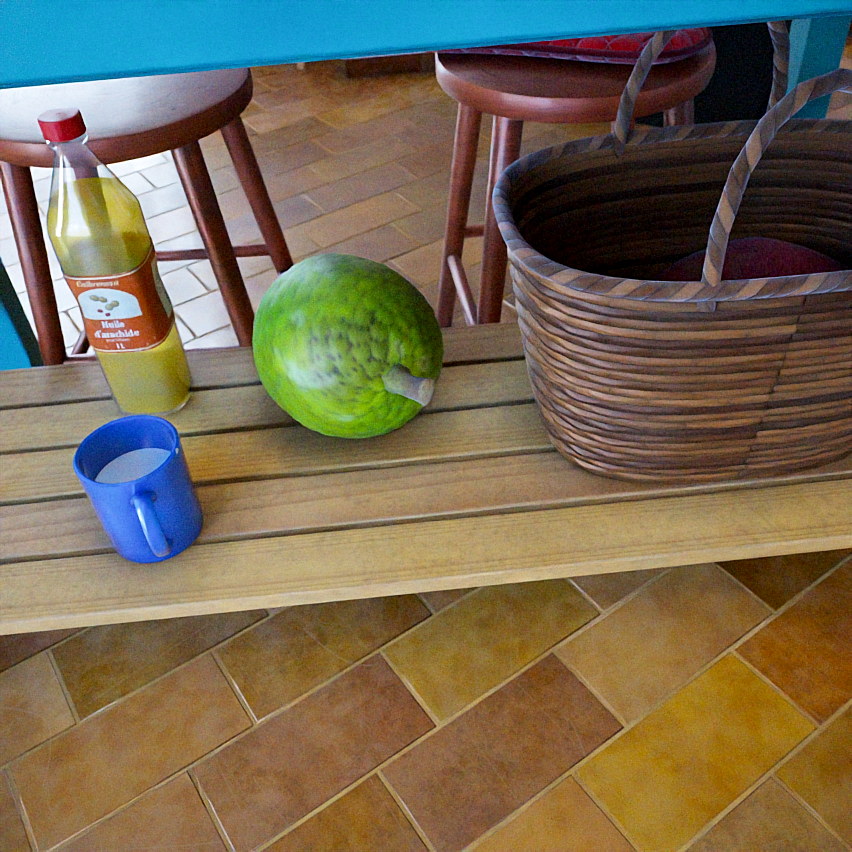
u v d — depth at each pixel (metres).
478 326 0.920
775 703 0.816
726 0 0.336
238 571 0.687
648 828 0.737
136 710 0.850
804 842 0.721
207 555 0.702
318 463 0.775
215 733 0.827
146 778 0.797
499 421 0.804
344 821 0.757
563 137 1.795
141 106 0.852
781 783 0.761
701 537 0.686
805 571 0.929
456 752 0.799
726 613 0.895
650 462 0.709
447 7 0.329
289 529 0.720
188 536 0.701
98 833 0.761
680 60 0.860
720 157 0.766
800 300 0.580
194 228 1.591
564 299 0.610
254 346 0.751
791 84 1.053
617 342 0.616
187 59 0.334
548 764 0.785
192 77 0.905
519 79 0.846
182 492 0.676
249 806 0.772
